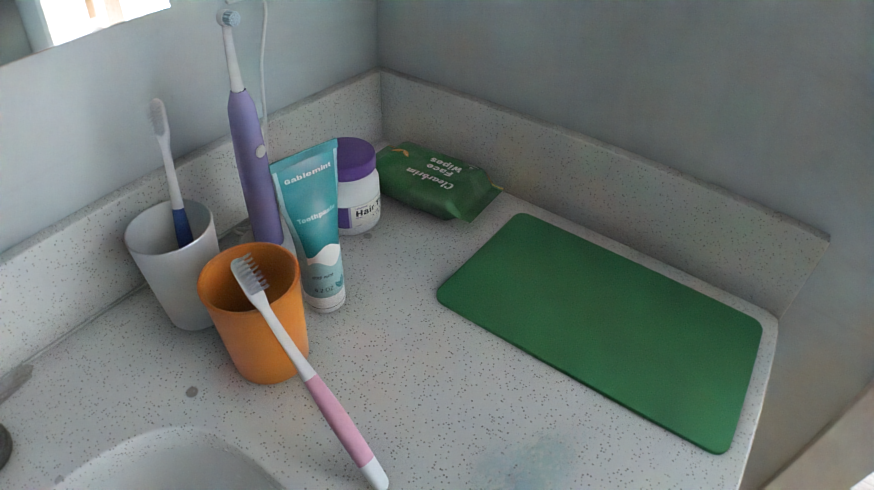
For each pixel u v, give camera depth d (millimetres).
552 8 476
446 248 531
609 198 529
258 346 359
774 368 514
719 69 407
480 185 580
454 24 556
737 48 388
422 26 584
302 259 417
